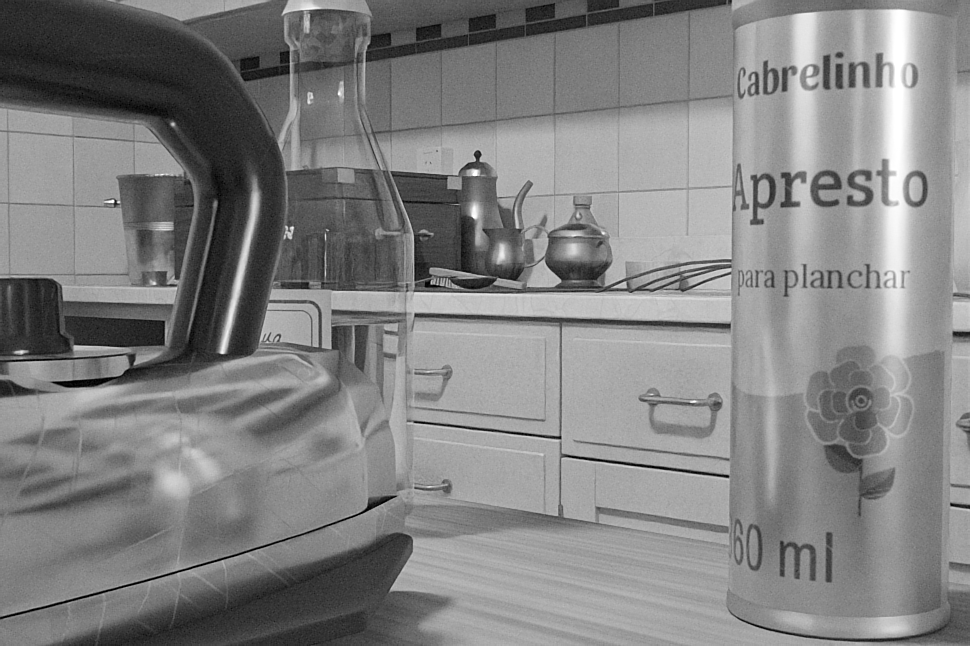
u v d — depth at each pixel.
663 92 2.328
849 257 0.331
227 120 0.323
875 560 0.334
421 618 0.356
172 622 0.282
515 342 1.814
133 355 0.298
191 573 0.287
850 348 0.332
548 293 1.852
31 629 0.250
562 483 1.768
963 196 1.748
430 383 1.930
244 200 0.330
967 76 1.955
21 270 2.861
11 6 0.281
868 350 0.332
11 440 0.256
